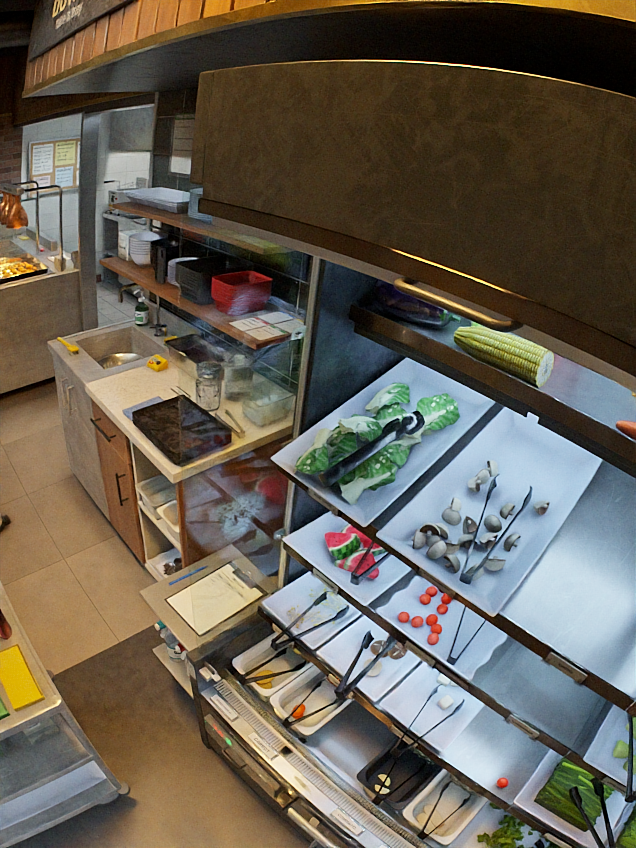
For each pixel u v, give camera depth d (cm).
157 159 223.5
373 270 53.4
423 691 115.4
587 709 89.2
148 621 208.8
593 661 70.6
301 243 59.5
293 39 80.4
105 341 249.5
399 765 120.9
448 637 106.3
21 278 312.0
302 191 54.7
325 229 53.6
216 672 127.8
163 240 214.4
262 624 140.8
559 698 92.3
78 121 462.9
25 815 103.2
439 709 110.9
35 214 354.7
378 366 122.6
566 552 87.2
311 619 132.5
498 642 102.8
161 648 161.0
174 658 154.6
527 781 92.5
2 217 301.2
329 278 96.2
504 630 79.2
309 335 101.9
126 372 212.4
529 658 102.1
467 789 109.8
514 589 79.2
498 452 106.6
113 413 184.3
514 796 89.2
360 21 61.2
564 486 98.0
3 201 312.2
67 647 187.3
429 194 43.9
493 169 38.6
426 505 96.3
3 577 210.0
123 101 232.7
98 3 94.3
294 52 95.3
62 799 112.6
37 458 291.6
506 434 109.9
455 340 94.3
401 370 125.6
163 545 226.6
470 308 46.7
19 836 96.9
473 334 90.0
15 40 200.5
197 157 66.2
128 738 158.3
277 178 56.7
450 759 98.9
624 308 34.7
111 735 157.6
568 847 74.9
